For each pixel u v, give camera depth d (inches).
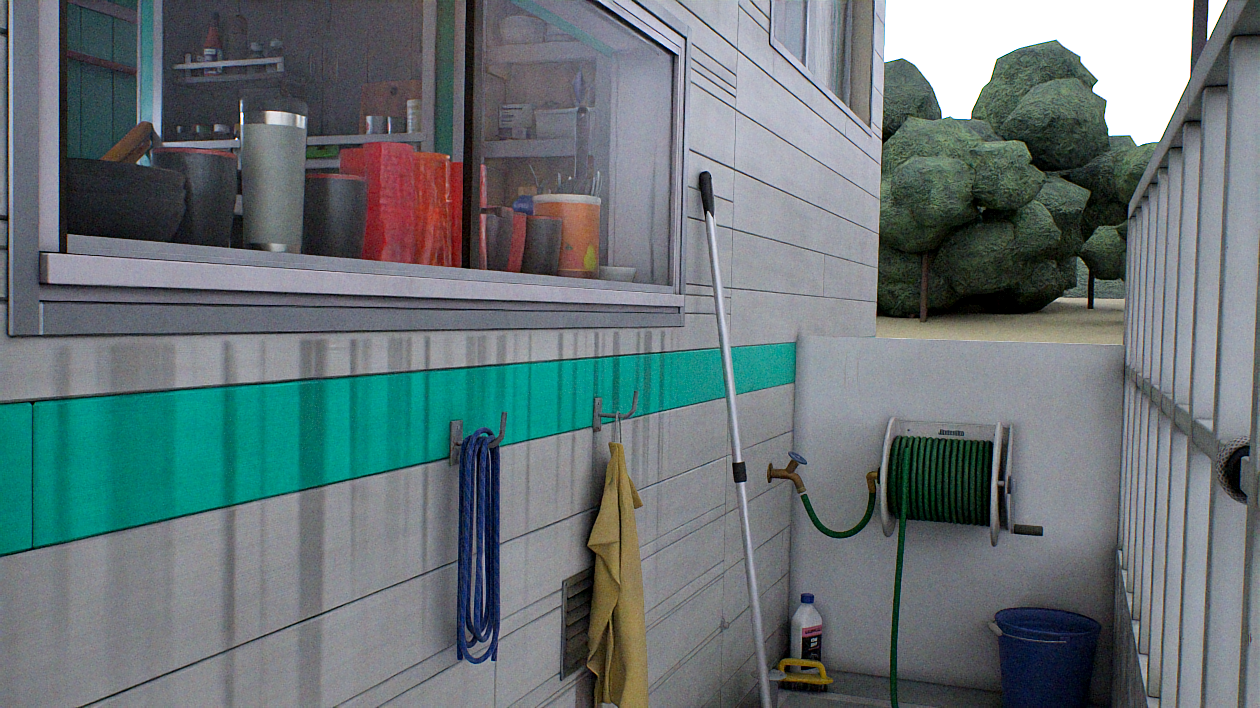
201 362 43.73
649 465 91.06
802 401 138.01
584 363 78.14
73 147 153.36
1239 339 45.01
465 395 62.91
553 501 74.23
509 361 67.70
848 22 180.39
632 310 86.39
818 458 137.56
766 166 121.72
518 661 70.29
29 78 35.88
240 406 45.87
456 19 110.09
